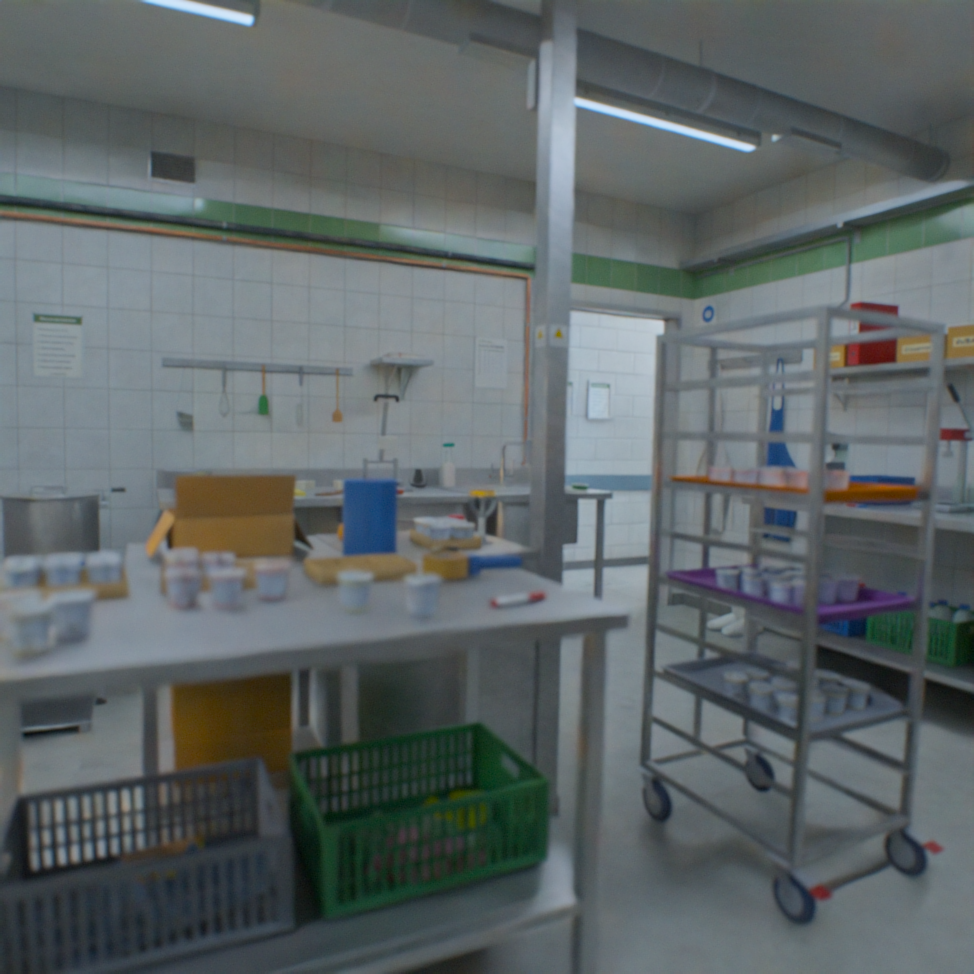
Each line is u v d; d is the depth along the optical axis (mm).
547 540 2171
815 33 2726
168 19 2714
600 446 6576
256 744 1954
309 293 3932
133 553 1943
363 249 4043
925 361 3336
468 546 2137
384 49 2937
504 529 3811
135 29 2781
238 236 3749
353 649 1172
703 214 4997
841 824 2216
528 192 4469
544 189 2121
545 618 1337
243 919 1345
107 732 2798
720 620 4534
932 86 3093
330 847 1356
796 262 4287
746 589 1985
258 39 2863
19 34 2800
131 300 3552
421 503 3536
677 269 5013
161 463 3667
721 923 1748
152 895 1356
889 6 2525
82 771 2465
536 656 2202
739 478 2004
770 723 1844
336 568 1678
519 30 2387
